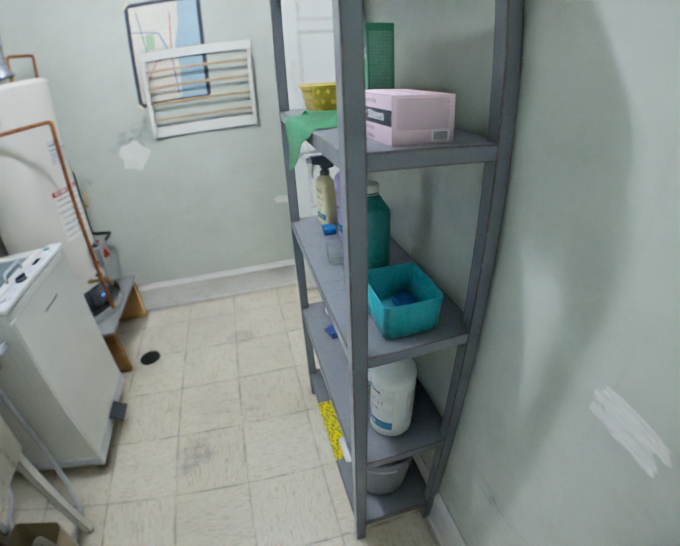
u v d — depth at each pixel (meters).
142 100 1.806
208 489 1.301
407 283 0.844
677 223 0.310
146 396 1.728
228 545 1.106
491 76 0.558
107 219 2.056
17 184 1.328
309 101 0.992
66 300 1.296
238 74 1.892
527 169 0.530
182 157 2.024
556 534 0.544
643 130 0.326
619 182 0.375
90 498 1.216
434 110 0.514
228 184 2.180
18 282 1.029
